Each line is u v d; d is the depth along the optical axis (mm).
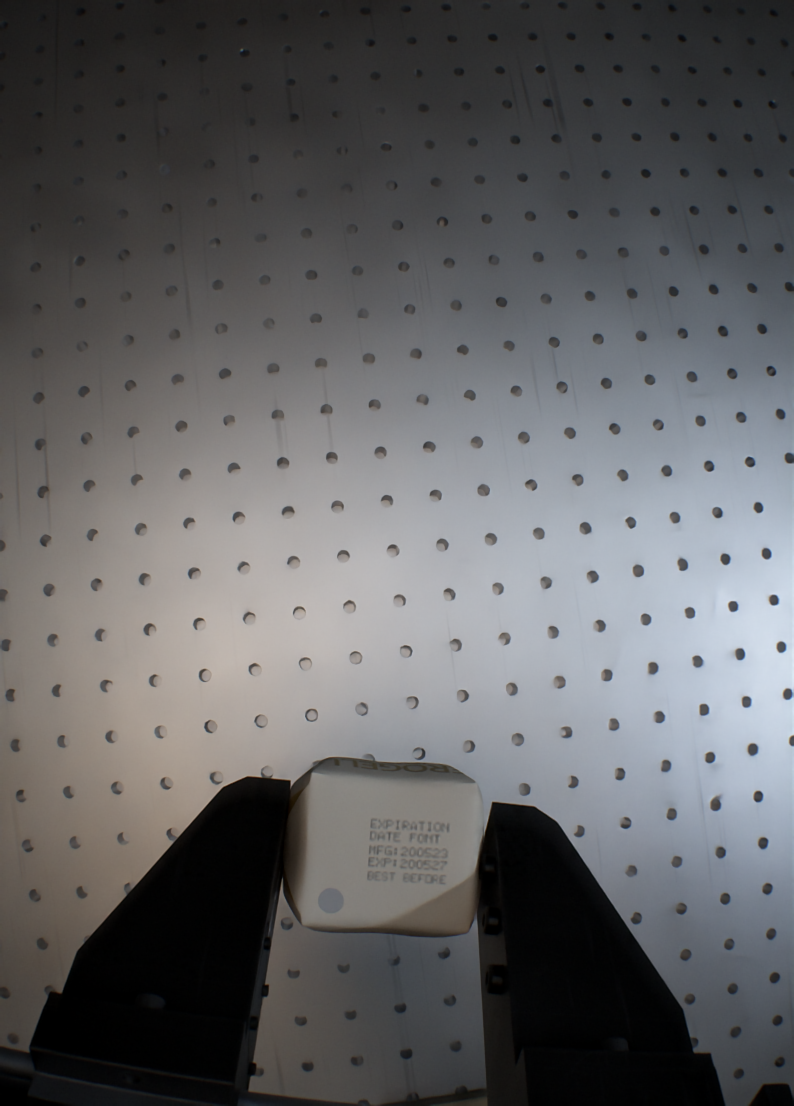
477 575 468
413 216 496
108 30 506
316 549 465
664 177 511
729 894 450
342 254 490
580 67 522
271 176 495
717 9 535
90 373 472
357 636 460
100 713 446
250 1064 158
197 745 447
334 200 495
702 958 444
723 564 477
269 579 461
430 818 193
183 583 458
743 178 515
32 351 472
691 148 515
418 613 463
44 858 433
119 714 447
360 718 454
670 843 453
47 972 424
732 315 500
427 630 462
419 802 194
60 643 450
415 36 516
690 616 478
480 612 465
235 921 169
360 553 466
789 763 463
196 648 454
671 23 530
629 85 520
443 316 488
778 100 526
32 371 470
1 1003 419
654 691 464
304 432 474
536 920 177
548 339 490
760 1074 435
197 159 495
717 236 507
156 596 457
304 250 489
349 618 461
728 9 536
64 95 497
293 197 494
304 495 469
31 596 453
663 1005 159
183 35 507
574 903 182
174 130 497
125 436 468
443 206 498
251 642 456
